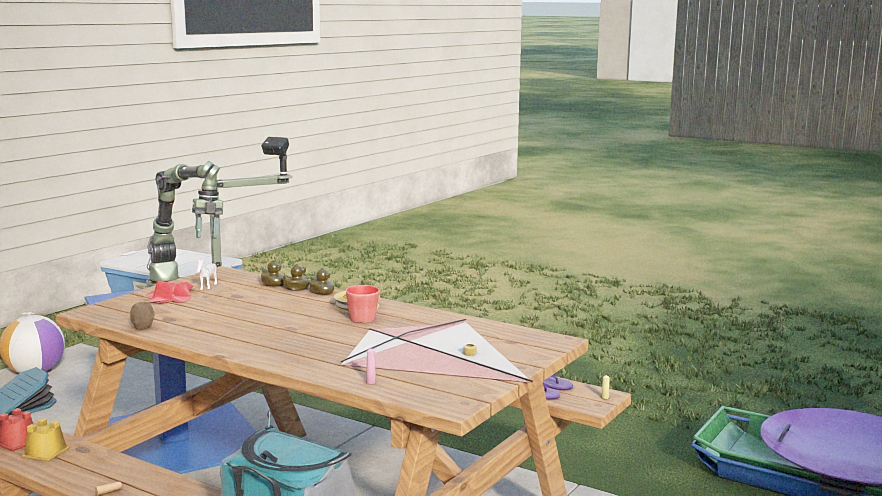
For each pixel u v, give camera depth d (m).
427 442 2.529
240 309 3.219
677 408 4.356
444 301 5.823
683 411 4.306
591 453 3.904
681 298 5.983
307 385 2.620
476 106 9.178
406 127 8.265
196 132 6.292
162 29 5.955
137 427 3.215
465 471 2.869
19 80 5.205
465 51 8.887
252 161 6.768
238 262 5.089
